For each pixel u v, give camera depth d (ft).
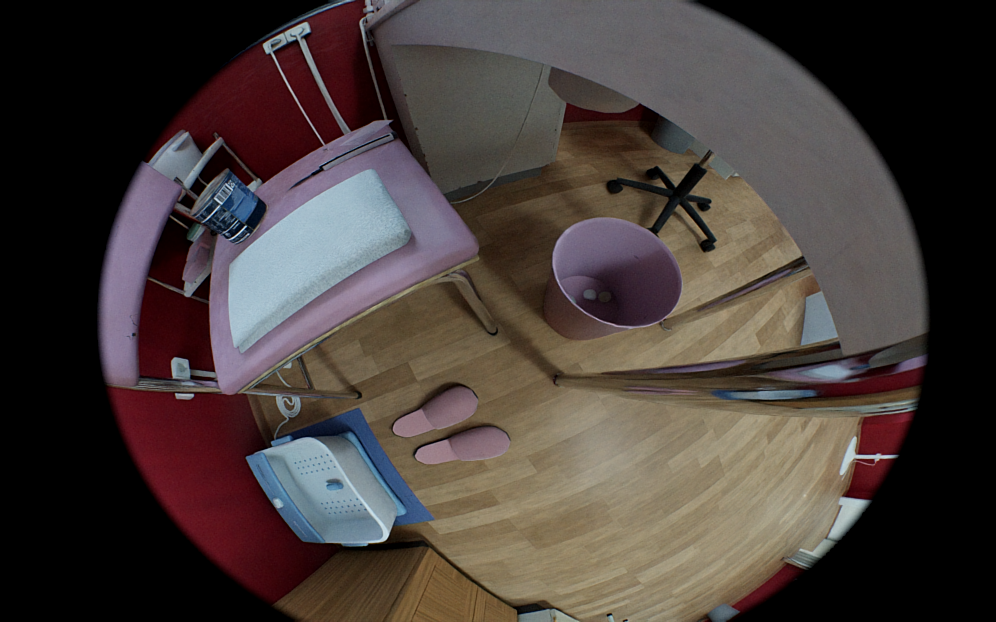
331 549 1.283
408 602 0.605
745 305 2.409
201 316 1.485
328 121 1.540
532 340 2.264
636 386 0.708
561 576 1.523
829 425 1.865
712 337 2.295
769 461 1.843
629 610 1.090
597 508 1.830
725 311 2.378
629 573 1.477
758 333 2.317
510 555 1.647
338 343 2.214
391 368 2.171
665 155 3.105
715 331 2.313
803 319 2.393
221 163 0.992
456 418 1.937
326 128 1.619
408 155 0.864
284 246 0.656
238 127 0.771
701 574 1.258
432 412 1.901
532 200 2.673
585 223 1.487
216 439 1.061
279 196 0.821
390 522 1.359
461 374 2.175
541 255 2.482
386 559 1.228
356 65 0.967
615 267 1.995
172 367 0.839
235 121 0.665
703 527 1.640
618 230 1.577
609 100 0.723
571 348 2.250
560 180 2.780
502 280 2.404
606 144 3.074
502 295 2.366
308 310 0.668
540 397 2.136
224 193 0.476
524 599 1.359
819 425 1.899
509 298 2.360
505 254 2.477
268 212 0.794
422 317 2.300
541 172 2.813
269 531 0.819
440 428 1.933
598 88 0.667
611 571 1.516
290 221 0.688
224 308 0.663
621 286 2.112
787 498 1.553
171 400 0.694
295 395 1.158
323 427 1.967
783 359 0.237
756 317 2.372
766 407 0.250
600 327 1.474
